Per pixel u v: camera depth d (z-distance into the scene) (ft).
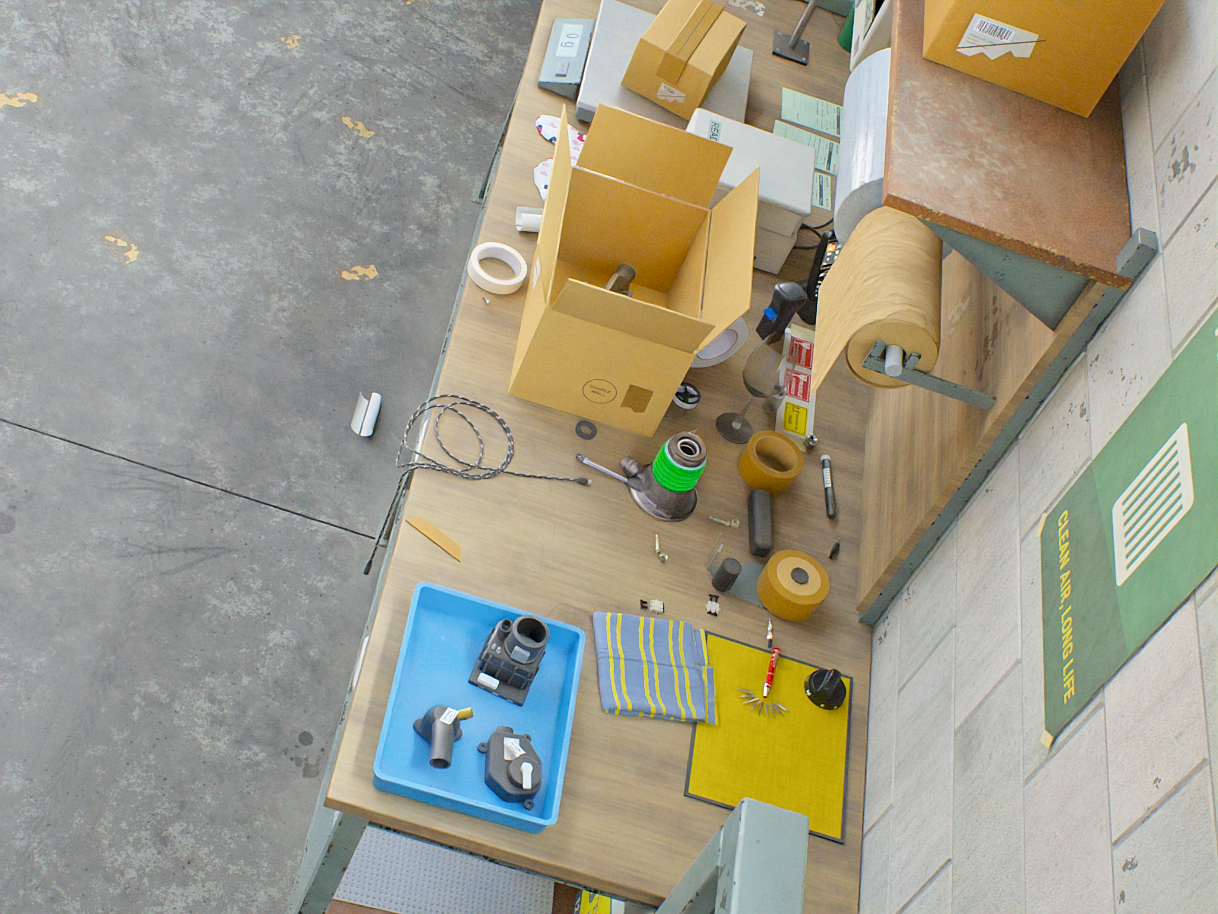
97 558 12.676
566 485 10.357
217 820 11.770
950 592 9.435
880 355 9.178
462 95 16.804
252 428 13.763
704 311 10.416
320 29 16.763
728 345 11.218
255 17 16.593
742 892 7.347
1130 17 8.630
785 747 9.699
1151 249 8.250
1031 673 8.159
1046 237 8.378
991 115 8.834
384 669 9.260
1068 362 8.794
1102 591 7.691
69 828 11.439
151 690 12.189
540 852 8.899
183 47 16.065
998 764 8.196
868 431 11.150
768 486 10.726
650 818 9.202
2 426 13.098
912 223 9.450
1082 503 8.166
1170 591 7.114
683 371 10.354
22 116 14.985
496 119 16.745
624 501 10.415
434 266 15.369
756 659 9.997
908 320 8.978
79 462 13.111
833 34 13.844
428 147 16.239
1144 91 9.042
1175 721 6.795
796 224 11.625
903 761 9.321
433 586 9.453
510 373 10.746
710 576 10.272
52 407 13.329
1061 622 7.985
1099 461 8.132
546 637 9.216
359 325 14.714
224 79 15.976
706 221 10.991
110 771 11.752
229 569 12.947
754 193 10.610
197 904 11.392
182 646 12.460
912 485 10.030
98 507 12.930
